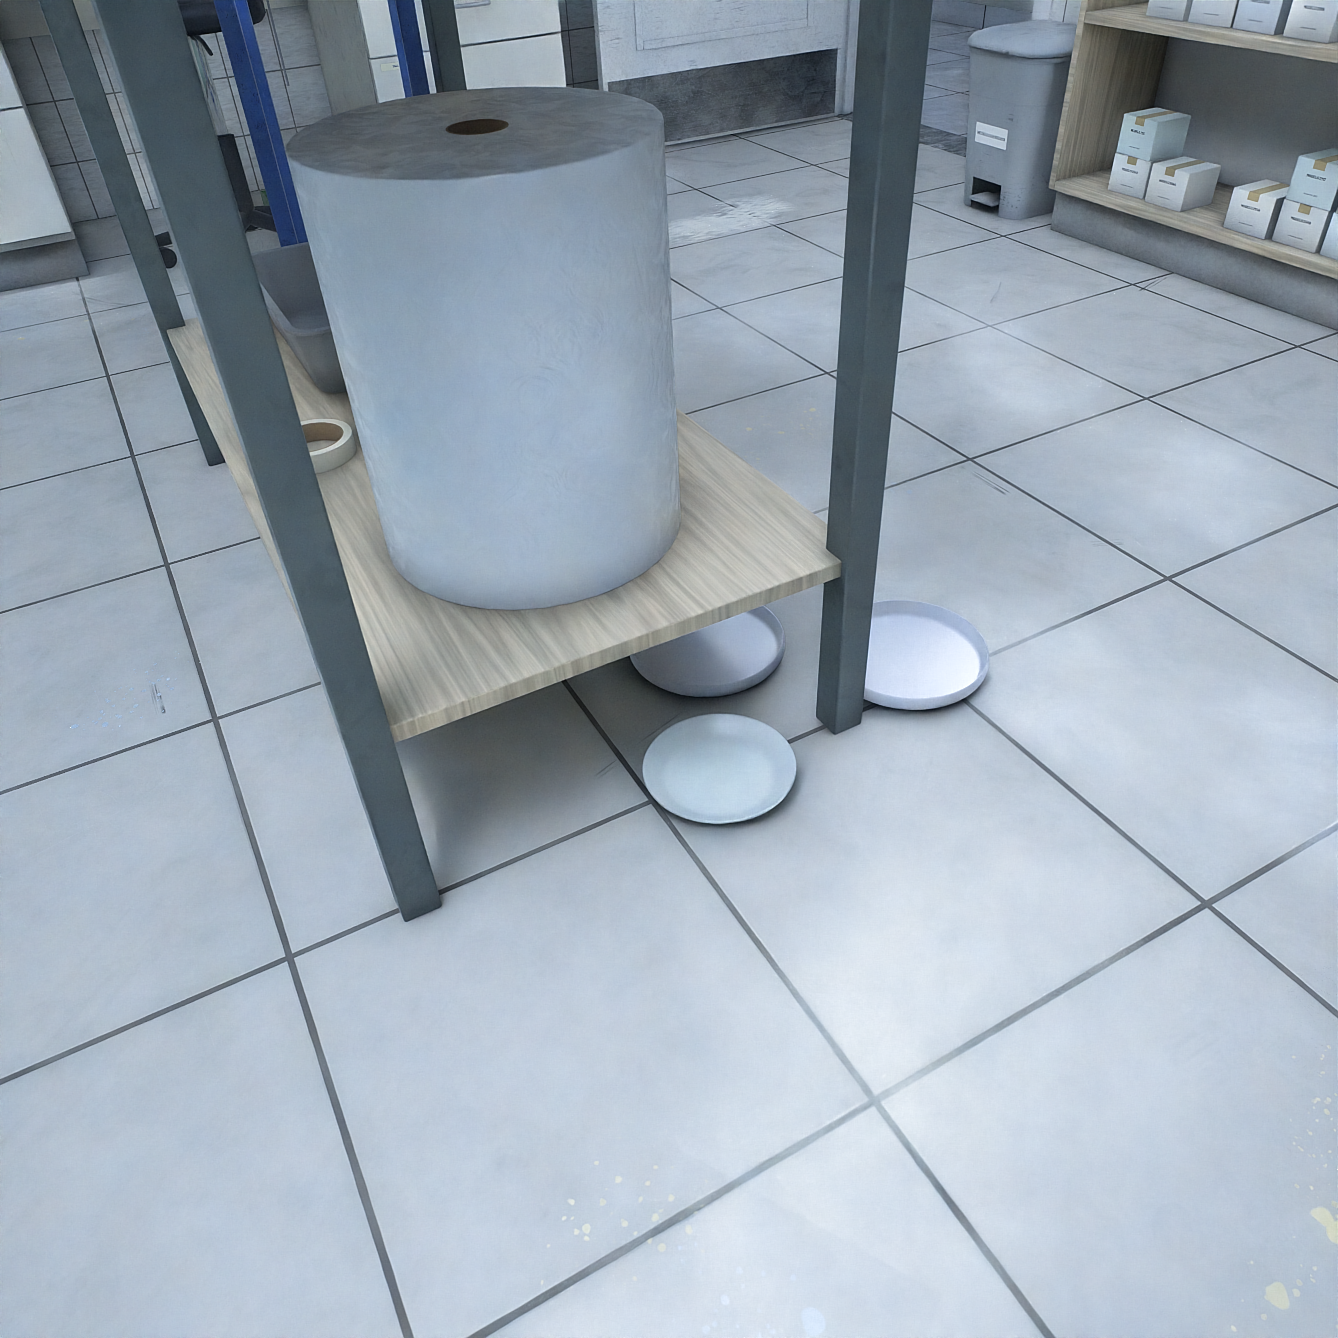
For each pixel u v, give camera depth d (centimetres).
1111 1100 87.3
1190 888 103.5
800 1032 93.3
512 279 83.1
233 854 112.2
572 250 83.6
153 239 157.2
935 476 167.0
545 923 103.6
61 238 248.7
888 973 97.6
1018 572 145.9
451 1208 82.9
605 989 97.5
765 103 336.7
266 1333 76.6
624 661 134.5
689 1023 94.5
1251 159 231.6
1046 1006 94.2
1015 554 149.3
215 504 169.9
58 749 126.2
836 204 278.3
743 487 119.9
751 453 175.4
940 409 184.8
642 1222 81.4
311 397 143.4
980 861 107.2
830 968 98.2
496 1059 92.5
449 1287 78.4
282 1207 83.5
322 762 122.5
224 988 99.4
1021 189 257.3
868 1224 80.6
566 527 98.4
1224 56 229.2
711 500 118.0
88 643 142.4
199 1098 90.9
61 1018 97.6
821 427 181.5
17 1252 81.7
